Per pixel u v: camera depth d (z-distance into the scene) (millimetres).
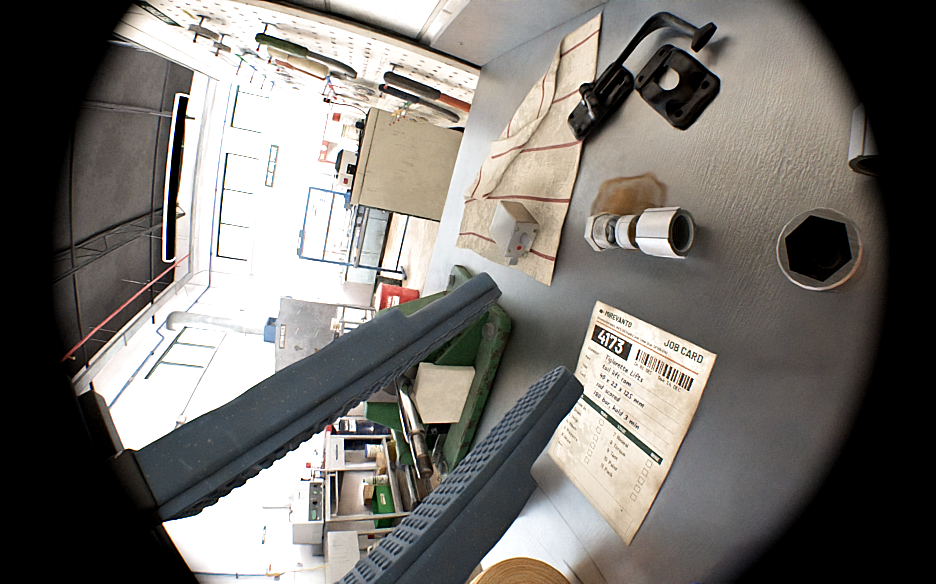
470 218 546
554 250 325
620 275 248
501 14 392
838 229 109
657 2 237
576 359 276
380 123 1744
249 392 70
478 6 386
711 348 174
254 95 5884
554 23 378
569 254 307
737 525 134
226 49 740
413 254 4670
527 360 340
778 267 146
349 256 6874
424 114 1483
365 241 6889
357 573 69
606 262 263
